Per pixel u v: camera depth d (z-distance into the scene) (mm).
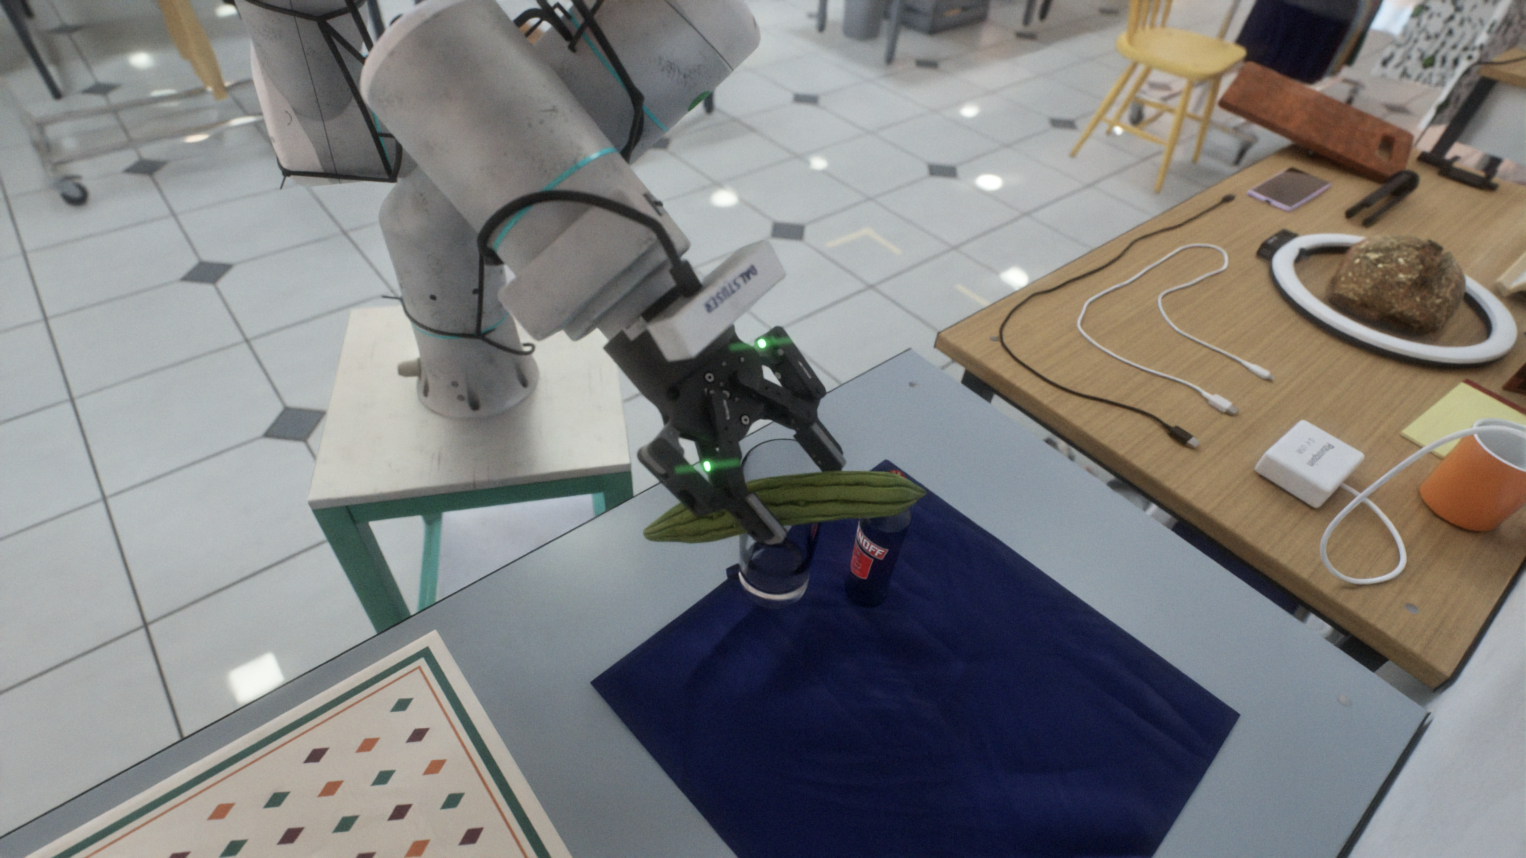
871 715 635
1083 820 586
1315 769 624
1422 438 901
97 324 2156
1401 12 4951
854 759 609
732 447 494
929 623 698
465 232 874
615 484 1011
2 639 1497
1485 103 1720
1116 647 690
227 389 2004
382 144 779
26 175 2686
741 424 509
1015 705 647
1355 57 3576
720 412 493
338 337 2170
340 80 734
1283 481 830
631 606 695
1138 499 1903
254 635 1529
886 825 576
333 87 733
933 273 2554
